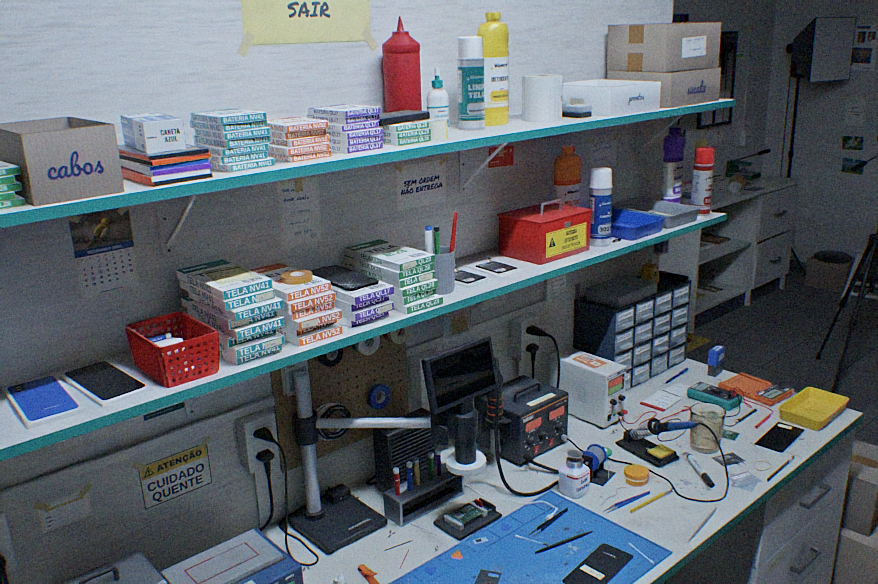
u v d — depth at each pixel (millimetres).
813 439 2070
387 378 1911
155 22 1384
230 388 1647
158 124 1226
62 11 1280
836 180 5685
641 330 2365
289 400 1734
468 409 1680
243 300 1379
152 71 1399
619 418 2189
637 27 2089
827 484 2165
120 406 1256
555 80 1838
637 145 2395
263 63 1538
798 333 4844
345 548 1698
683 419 2200
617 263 2467
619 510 1800
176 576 1503
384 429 1835
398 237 1859
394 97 1673
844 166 5618
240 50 1499
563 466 1859
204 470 1645
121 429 1507
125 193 1180
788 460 1957
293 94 1596
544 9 2015
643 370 2422
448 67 1847
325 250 1731
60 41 1289
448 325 1957
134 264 1452
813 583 2277
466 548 1682
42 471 1422
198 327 1408
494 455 1989
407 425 1693
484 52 1762
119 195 1169
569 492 1849
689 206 2304
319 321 1479
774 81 5851
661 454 1976
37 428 1192
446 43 1828
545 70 2065
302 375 1671
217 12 1454
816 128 5704
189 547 1663
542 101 1845
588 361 2189
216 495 1680
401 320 1595
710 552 2054
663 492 1844
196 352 1330
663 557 1627
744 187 5166
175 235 1451
